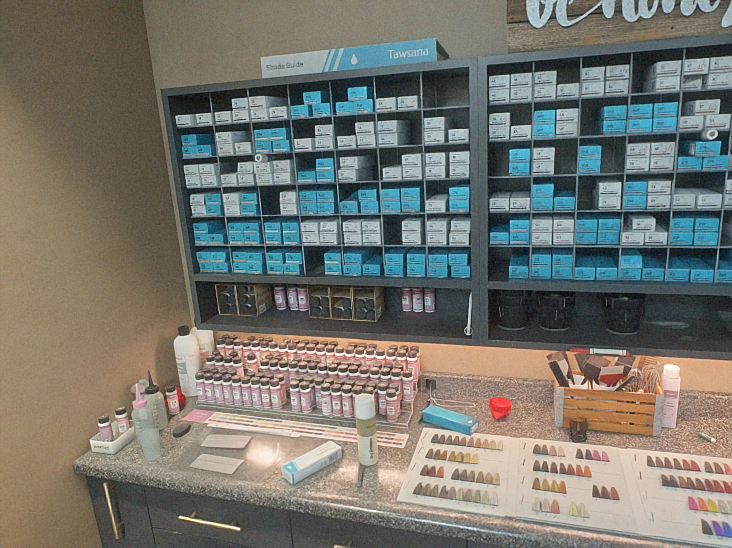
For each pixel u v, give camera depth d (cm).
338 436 156.1
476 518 119.7
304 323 165.6
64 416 148.1
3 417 130.6
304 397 166.5
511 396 170.4
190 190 164.1
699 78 120.3
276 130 148.1
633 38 117.2
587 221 131.6
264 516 138.3
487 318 142.4
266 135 150.6
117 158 165.3
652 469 131.9
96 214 157.8
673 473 129.8
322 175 147.9
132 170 171.6
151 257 181.1
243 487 135.4
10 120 130.9
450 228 149.7
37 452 140.0
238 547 144.2
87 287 155.1
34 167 137.6
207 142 163.3
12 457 133.1
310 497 130.1
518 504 122.7
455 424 154.1
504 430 154.0
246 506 139.2
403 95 156.7
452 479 133.3
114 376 165.9
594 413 150.0
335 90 162.3
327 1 156.9
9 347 131.9
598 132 135.1
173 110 155.5
